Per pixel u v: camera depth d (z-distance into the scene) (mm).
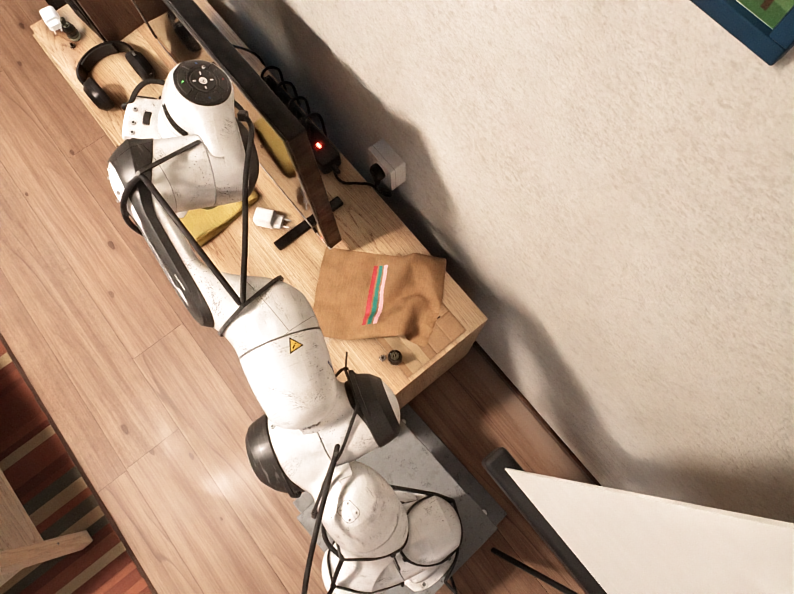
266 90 786
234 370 1690
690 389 765
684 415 832
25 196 1876
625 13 449
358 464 732
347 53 1013
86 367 1703
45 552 1356
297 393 629
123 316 1747
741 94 410
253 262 1235
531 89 621
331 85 1215
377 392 712
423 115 911
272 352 630
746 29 362
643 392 901
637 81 485
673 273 624
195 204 697
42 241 1827
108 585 1523
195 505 1581
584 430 1325
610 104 532
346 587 865
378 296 1196
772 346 565
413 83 864
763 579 278
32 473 1612
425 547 881
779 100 389
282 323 639
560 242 801
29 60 2036
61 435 1642
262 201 1277
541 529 853
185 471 1608
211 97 655
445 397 1652
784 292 503
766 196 451
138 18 1407
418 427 1617
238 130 711
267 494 1585
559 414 1419
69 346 1723
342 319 1185
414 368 1155
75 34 1399
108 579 1527
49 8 1405
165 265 647
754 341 583
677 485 1047
